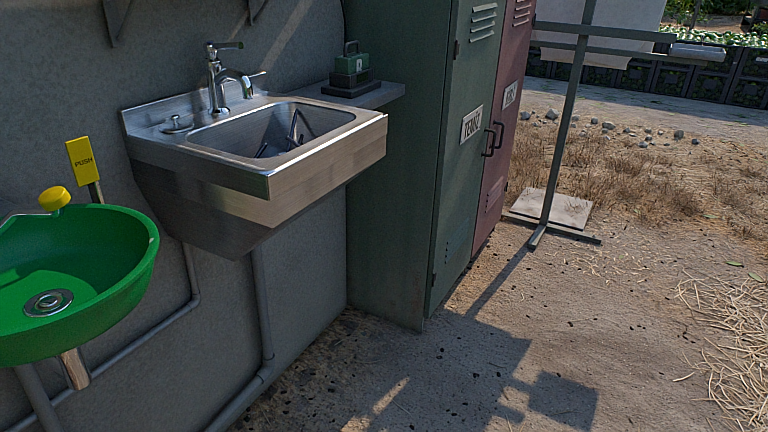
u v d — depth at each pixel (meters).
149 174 0.920
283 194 0.808
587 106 4.761
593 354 1.770
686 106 4.883
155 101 0.937
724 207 2.867
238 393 1.459
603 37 2.193
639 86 5.354
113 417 1.061
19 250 0.695
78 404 0.973
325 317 1.833
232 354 1.384
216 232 0.928
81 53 0.803
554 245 2.438
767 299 2.086
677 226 2.646
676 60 1.974
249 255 1.337
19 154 0.759
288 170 0.800
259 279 1.337
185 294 1.160
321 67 1.404
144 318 1.068
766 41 5.192
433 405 1.553
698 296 2.092
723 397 1.601
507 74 1.892
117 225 0.719
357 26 1.442
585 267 2.270
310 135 1.139
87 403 0.991
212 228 0.925
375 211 1.705
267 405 1.535
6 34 0.701
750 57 4.788
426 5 1.313
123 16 0.850
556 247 2.422
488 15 1.499
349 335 1.824
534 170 3.229
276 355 1.595
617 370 1.702
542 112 4.526
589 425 1.497
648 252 2.402
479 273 2.210
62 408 0.943
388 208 1.671
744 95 5.099
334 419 1.497
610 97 5.109
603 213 2.760
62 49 0.775
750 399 1.597
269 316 1.500
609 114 4.528
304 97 1.245
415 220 1.635
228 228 0.890
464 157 1.672
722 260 2.355
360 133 0.979
